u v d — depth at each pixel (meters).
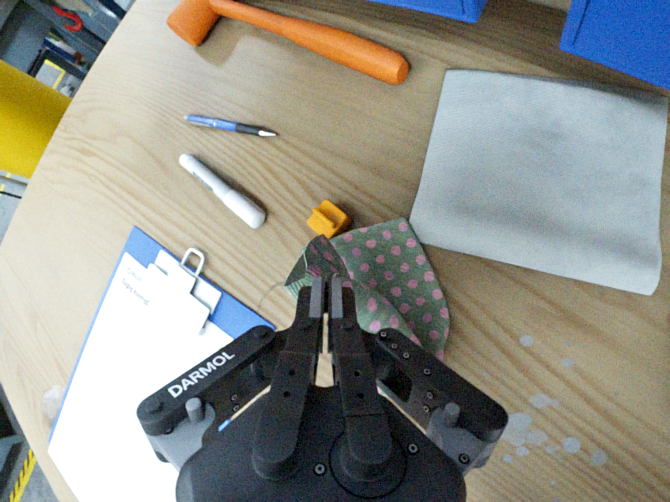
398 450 0.091
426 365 0.120
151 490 0.292
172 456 0.092
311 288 0.173
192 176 0.357
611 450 0.180
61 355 0.385
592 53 0.058
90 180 0.432
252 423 0.098
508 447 0.204
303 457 0.087
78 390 0.355
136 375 0.325
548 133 0.231
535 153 0.232
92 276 0.388
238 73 0.366
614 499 0.173
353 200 0.283
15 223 0.503
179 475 0.082
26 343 0.423
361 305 0.193
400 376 0.139
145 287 0.334
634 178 0.201
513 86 0.245
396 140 0.280
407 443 0.093
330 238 0.268
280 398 0.100
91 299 0.381
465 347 0.229
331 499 0.078
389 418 0.101
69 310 0.395
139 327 0.336
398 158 0.276
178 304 0.314
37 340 0.412
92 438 0.333
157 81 0.422
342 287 0.175
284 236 0.299
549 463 0.193
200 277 0.320
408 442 0.093
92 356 0.356
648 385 0.180
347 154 0.294
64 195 0.452
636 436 0.177
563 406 0.198
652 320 0.187
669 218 0.194
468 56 0.272
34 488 1.627
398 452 0.090
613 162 0.209
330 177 0.295
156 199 0.371
